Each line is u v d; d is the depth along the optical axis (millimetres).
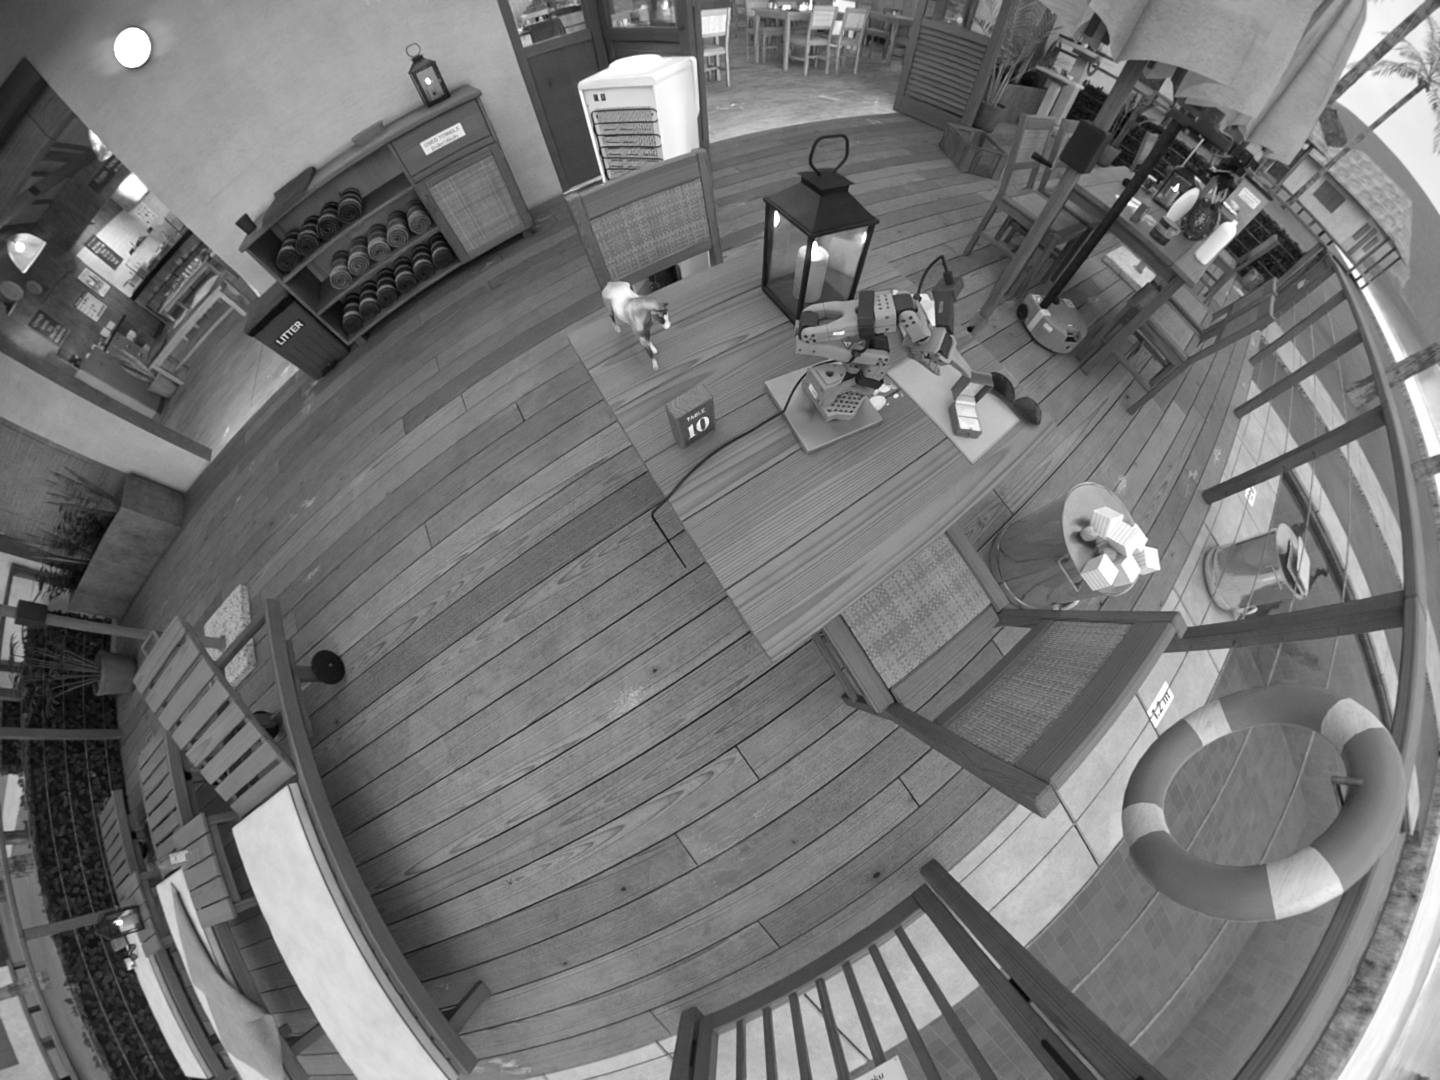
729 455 607
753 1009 750
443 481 1461
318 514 1445
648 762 1125
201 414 1857
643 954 907
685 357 673
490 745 1137
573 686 1203
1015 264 968
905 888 957
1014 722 480
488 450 1497
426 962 837
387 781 1077
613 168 1101
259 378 1870
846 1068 456
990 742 478
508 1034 754
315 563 1364
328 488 1489
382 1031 475
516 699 1189
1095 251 1987
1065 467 1404
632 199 779
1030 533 1064
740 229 1914
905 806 1050
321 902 614
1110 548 841
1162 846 402
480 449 1501
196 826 588
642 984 866
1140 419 1488
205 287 1781
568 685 1204
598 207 752
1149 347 1423
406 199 1559
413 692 1190
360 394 1674
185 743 622
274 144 820
